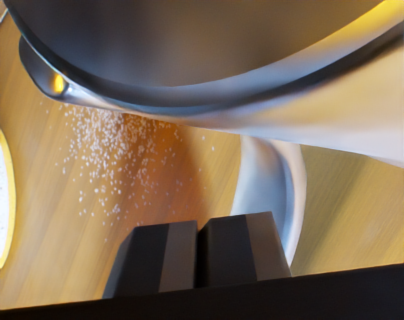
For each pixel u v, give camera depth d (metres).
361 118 0.151
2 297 0.444
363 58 0.130
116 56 0.167
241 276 0.089
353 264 0.268
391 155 0.190
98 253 0.374
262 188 0.264
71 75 0.178
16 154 0.432
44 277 0.410
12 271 0.435
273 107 0.144
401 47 0.128
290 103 0.142
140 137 0.352
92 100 0.201
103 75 0.169
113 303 0.051
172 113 0.158
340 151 0.273
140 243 0.106
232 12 0.146
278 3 0.139
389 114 0.150
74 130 0.390
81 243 0.385
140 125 0.352
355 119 0.152
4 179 0.428
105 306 0.051
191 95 0.152
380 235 0.261
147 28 0.161
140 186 0.351
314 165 0.281
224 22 0.147
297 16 0.136
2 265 0.442
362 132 0.161
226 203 0.312
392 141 0.170
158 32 0.159
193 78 0.151
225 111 0.149
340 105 0.144
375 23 0.127
